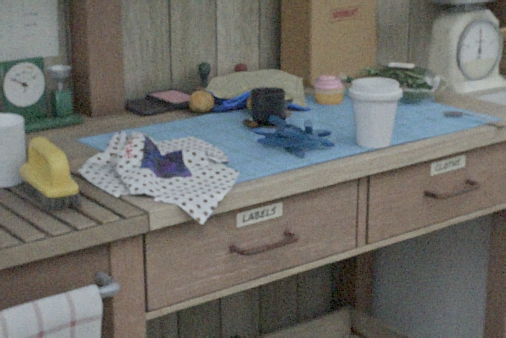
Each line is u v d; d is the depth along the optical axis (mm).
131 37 2087
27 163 1580
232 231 1610
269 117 1874
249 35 2270
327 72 2261
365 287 2502
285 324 2554
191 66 2194
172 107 2032
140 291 1528
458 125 1929
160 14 2116
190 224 1556
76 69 2005
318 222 1720
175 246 1549
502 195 2010
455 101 2113
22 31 1938
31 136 1863
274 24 2305
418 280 2410
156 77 2147
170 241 1541
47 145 1502
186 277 1576
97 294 1411
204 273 1596
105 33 1963
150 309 1548
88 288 1411
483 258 2233
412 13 2564
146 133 1873
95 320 1410
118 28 1978
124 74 2098
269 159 1718
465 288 2293
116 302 1506
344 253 1780
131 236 1494
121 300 1510
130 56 2097
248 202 1593
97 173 1624
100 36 1958
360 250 1803
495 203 2002
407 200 1843
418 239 2384
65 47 2003
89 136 1863
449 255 2313
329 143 1761
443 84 2294
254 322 2488
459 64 2265
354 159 1724
